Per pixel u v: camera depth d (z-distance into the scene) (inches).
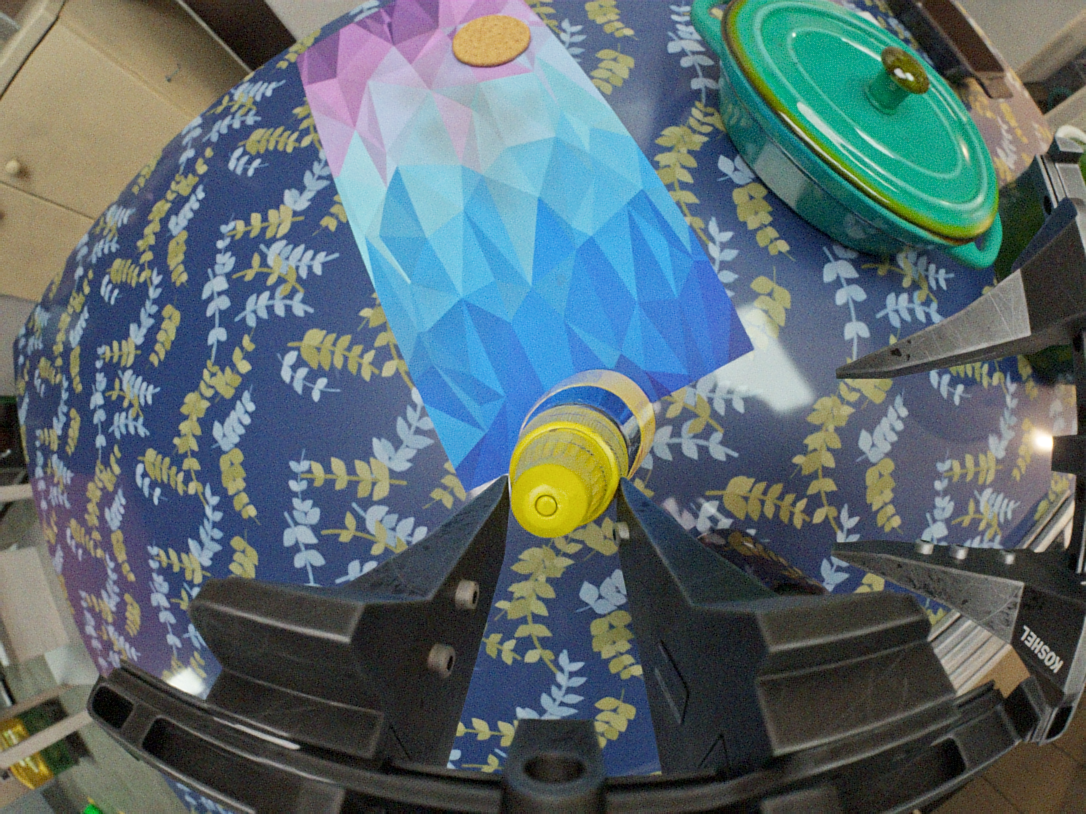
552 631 11.86
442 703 2.92
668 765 2.77
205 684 12.86
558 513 3.44
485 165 12.41
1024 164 10.64
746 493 11.56
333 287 12.75
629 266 11.96
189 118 20.95
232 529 12.83
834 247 11.54
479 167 12.42
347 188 12.77
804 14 8.26
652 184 11.98
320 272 12.82
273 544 12.67
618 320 11.93
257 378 12.89
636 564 3.87
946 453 10.95
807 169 8.88
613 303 11.96
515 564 12.02
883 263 11.37
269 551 12.68
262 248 13.07
